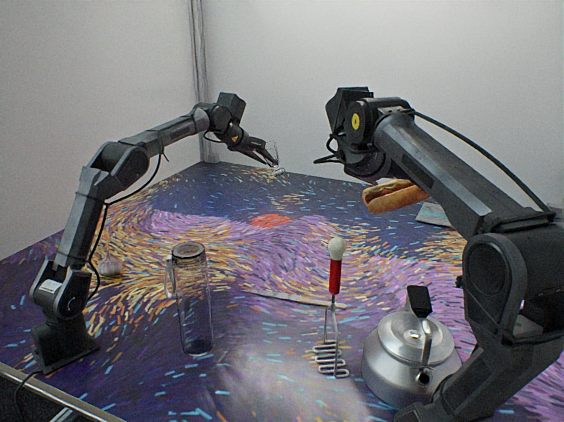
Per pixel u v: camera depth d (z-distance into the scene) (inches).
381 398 28.02
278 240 48.13
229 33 64.41
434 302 37.82
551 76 49.73
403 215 54.43
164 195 60.01
